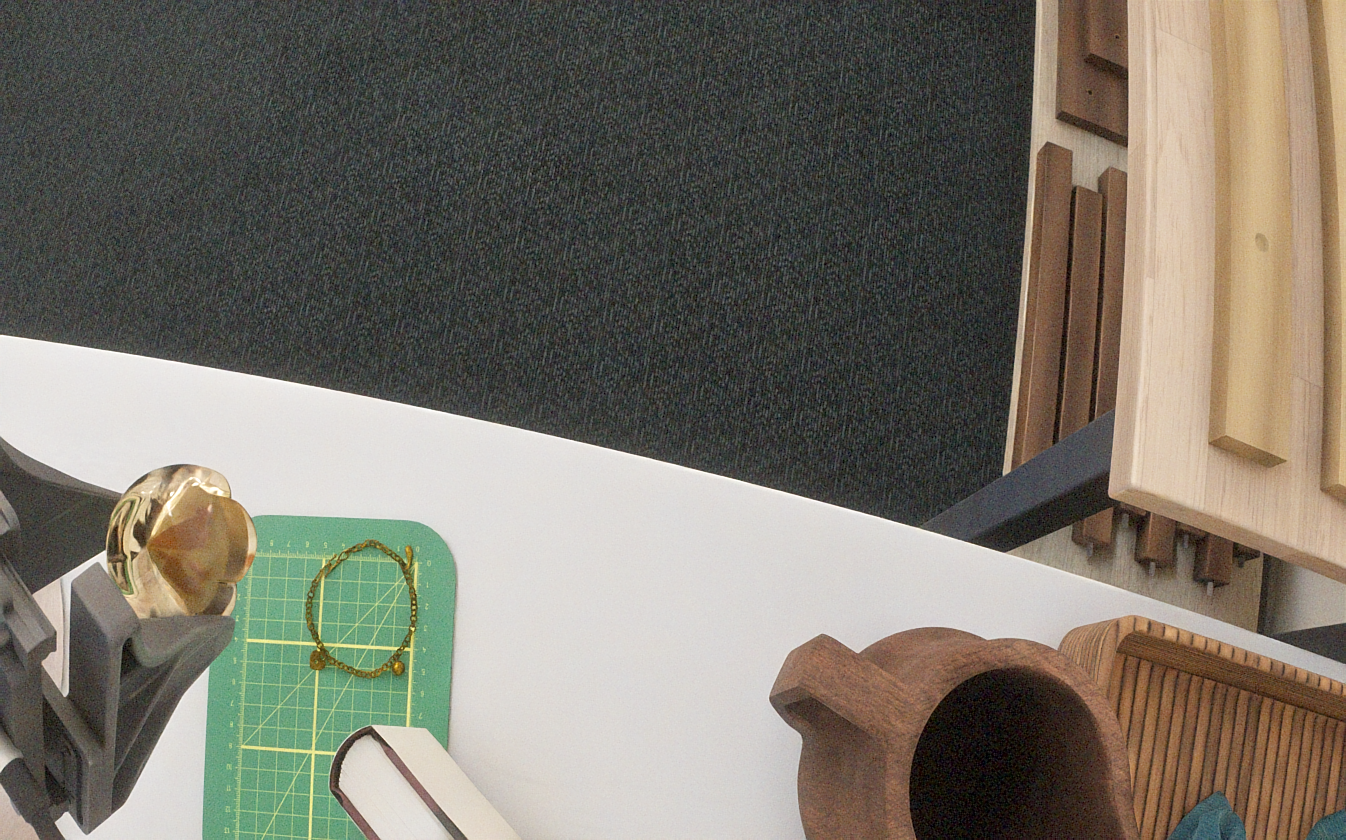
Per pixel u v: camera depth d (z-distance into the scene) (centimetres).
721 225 142.9
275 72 143.4
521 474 61.3
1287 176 54.0
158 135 143.1
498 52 143.5
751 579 61.1
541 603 61.0
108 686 29.7
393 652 60.6
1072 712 45.1
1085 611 61.2
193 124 143.1
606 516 61.2
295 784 60.4
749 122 143.4
